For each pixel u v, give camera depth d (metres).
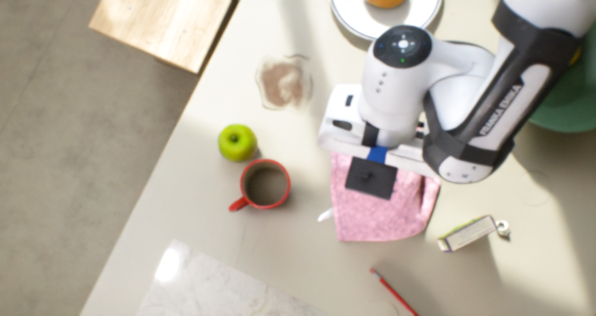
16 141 1.867
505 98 0.650
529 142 1.105
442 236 1.063
